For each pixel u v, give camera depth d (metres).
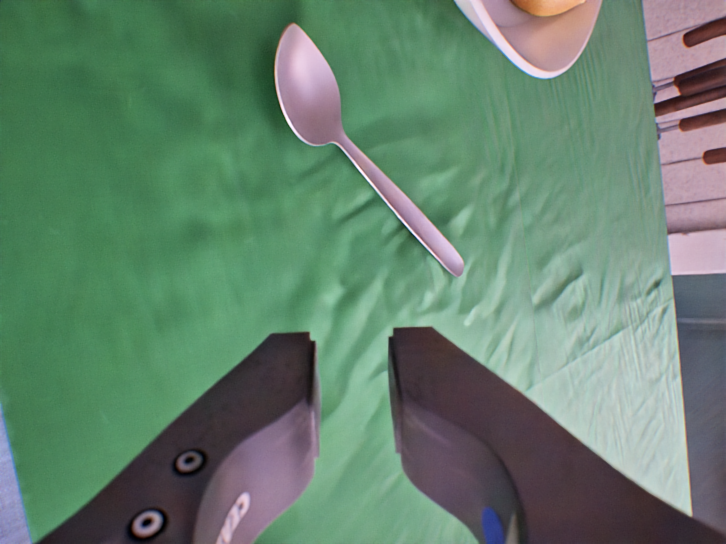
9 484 0.173
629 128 0.571
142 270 0.206
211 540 0.076
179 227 0.217
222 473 0.079
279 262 0.251
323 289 0.268
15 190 0.177
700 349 1.292
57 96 0.187
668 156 1.146
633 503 0.070
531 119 0.422
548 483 0.073
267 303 0.245
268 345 0.107
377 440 0.290
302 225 0.261
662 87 0.832
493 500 0.082
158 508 0.071
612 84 0.544
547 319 0.427
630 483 0.073
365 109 0.294
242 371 0.099
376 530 0.287
